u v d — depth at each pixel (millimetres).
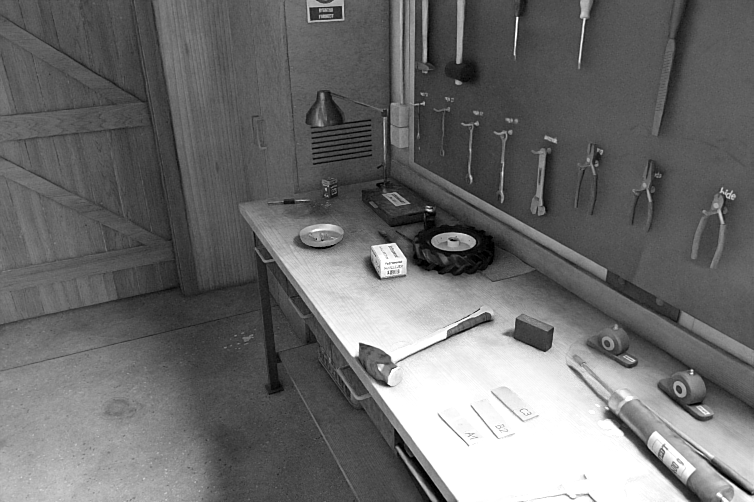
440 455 1178
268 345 2683
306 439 2501
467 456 1175
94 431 2571
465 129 2068
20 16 2865
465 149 2092
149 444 2494
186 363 2996
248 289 3666
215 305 3502
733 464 1145
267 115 2736
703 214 1293
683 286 1375
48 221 3252
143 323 3341
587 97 1530
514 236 1941
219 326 3297
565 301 1697
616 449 1184
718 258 1254
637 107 1395
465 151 2095
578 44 1523
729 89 1187
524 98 1754
